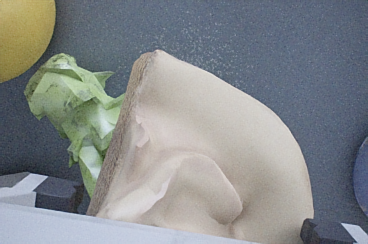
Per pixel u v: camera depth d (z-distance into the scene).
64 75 0.348
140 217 0.108
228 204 0.125
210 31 0.374
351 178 0.401
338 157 0.396
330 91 0.379
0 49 0.305
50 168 0.428
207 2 0.367
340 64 0.372
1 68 0.317
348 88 0.377
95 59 0.391
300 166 0.138
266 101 0.387
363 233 0.127
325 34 0.365
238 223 0.137
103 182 0.142
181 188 0.118
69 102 0.333
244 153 0.131
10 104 0.411
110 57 0.389
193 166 0.120
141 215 0.108
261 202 0.135
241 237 0.136
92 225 0.080
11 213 0.079
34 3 0.317
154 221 0.110
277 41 0.371
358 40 0.364
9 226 0.075
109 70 0.392
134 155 0.114
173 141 0.125
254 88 0.385
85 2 0.376
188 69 0.128
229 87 0.132
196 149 0.127
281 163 0.134
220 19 0.370
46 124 0.414
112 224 0.082
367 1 0.355
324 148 0.395
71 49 0.390
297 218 0.137
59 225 0.078
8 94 0.409
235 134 0.130
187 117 0.128
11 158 0.428
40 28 0.323
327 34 0.365
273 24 0.367
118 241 0.075
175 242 0.078
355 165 0.382
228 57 0.379
